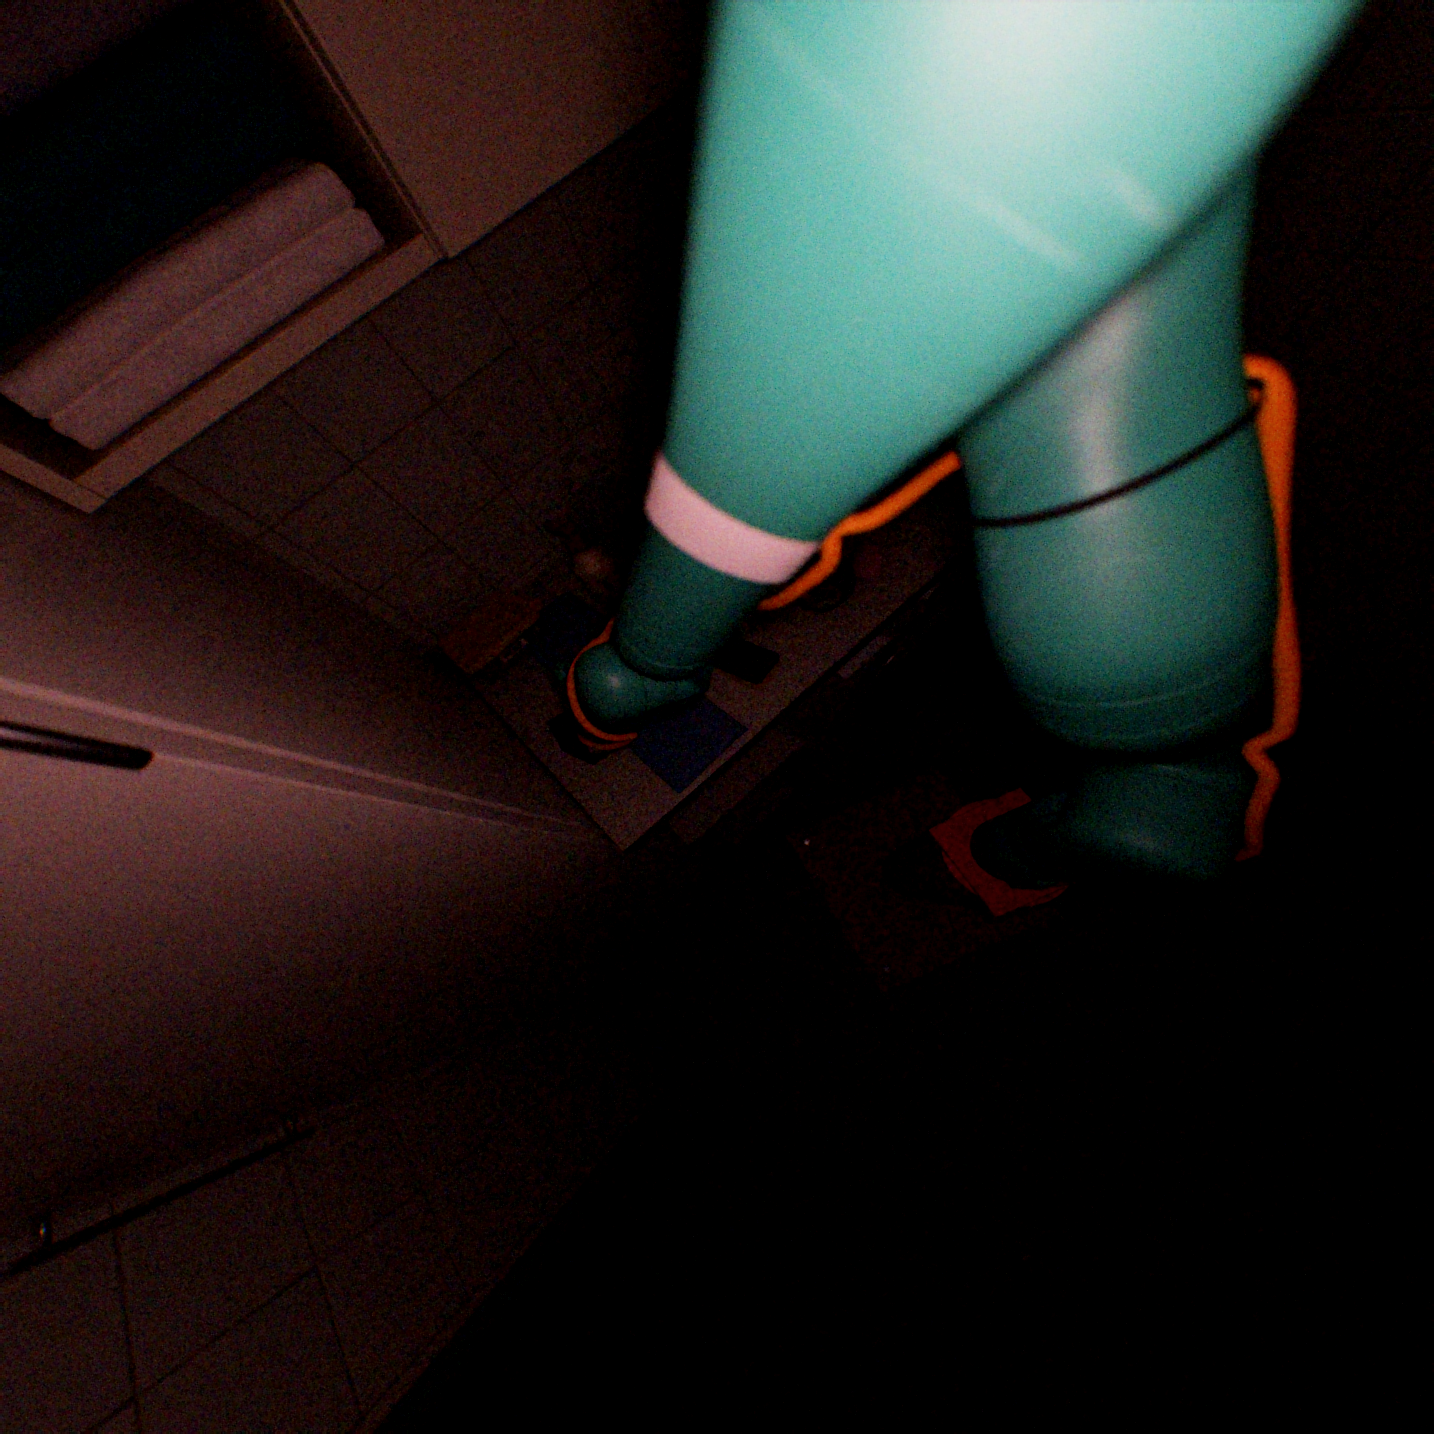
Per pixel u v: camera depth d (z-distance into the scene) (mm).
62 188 270
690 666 279
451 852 430
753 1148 1195
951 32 59
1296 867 1148
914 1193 1088
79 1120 356
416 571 785
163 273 310
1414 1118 949
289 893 335
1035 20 57
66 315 317
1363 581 1022
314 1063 544
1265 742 231
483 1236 676
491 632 811
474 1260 645
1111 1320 944
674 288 741
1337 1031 1023
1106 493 144
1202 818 288
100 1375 392
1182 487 142
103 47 256
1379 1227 908
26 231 273
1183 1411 881
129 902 262
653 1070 1306
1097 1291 963
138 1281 441
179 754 230
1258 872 1163
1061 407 143
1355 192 685
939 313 84
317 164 324
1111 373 133
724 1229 1147
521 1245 702
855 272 82
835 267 83
